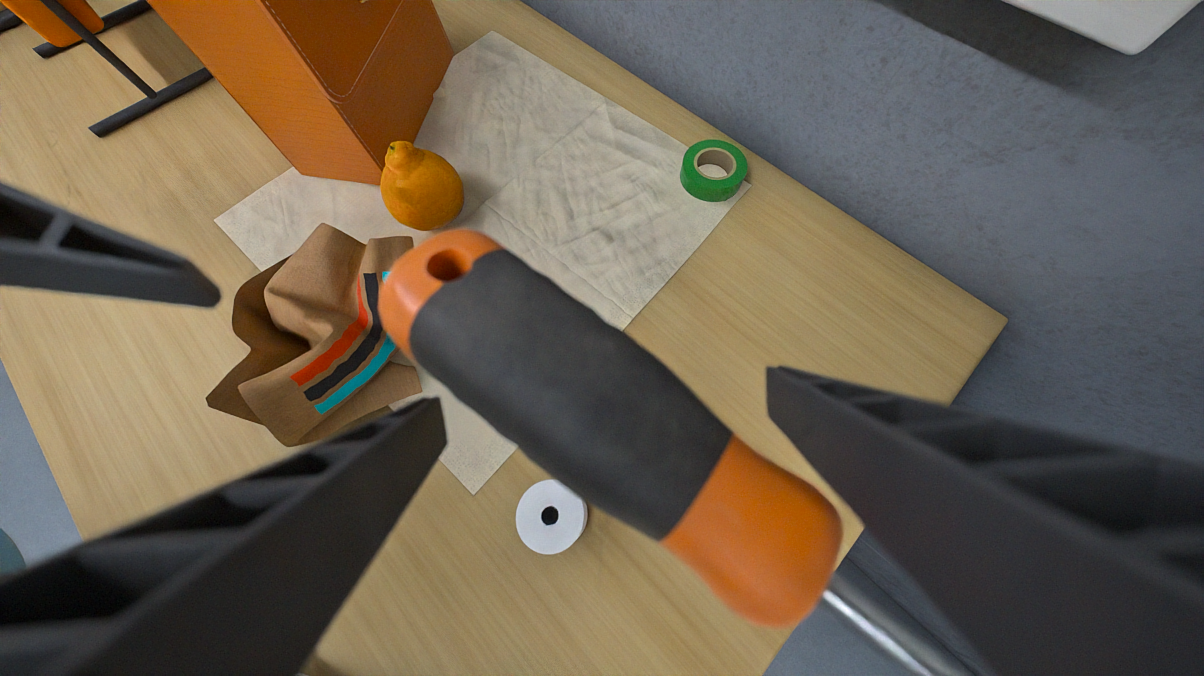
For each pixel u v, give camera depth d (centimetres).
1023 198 30.2
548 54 50.9
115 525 31.4
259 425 34.1
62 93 49.7
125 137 46.8
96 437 34.0
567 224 41.1
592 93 48.1
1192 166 23.5
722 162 42.8
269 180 44.0
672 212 41.5
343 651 28.1
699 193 41.2
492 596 29.2
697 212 41.4
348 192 43.1
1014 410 42.6
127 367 36.2
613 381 7.7
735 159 41.4
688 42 41.4
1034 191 29.4
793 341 36.1
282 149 40.7
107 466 33.1
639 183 43.0
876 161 35.9
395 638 28.4
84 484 32.6
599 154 44.6
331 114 35.6
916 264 38.8
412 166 35.1
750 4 34.8
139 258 6.9
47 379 35.9
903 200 36.5
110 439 33.9
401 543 30.6
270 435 33.8
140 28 54.2
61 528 114.4
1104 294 30.5
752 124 42.4
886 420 6.9
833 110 35.7
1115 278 29.4
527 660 27.8
